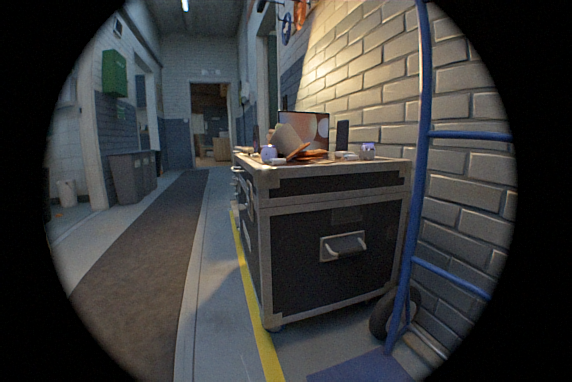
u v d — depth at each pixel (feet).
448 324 1.756
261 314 1.884
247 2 10.436
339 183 1.726
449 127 1.722
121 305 2.447
